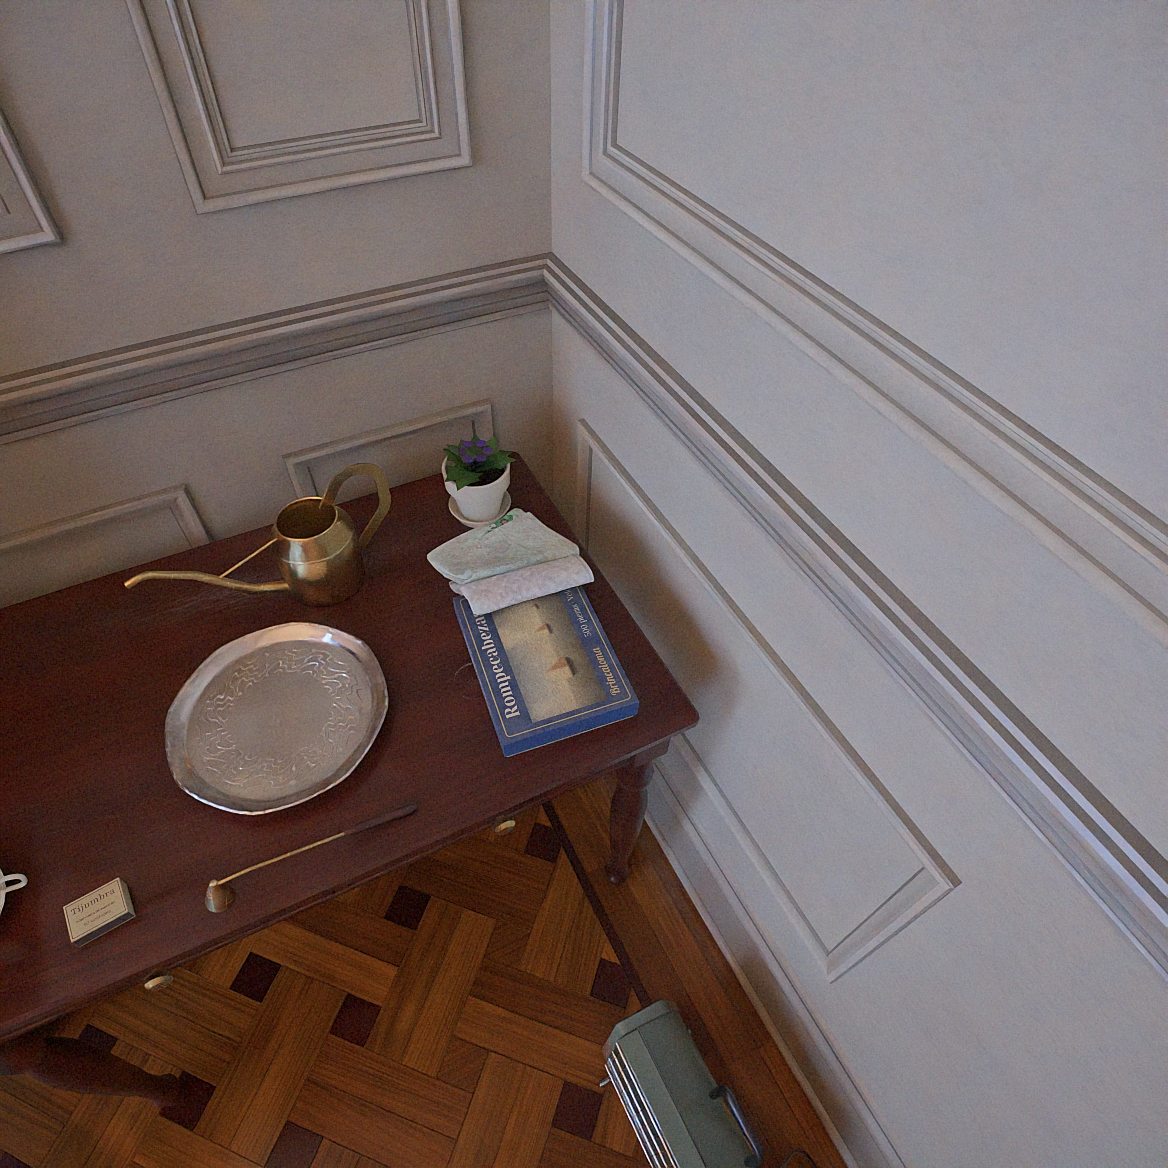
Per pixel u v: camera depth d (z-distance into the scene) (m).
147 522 1.188
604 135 0.904
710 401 0.910
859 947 0.991
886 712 0.796
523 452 1.466
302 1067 1.334
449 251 1.106
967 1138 0.918
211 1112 1.281
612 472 1.245
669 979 1.449
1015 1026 0.762
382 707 0.976
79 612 1.106
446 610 1.122
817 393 0.728
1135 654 0.511
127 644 1.069
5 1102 1.274
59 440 1.030
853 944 1.013
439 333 1.185
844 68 0.566
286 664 1.032
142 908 0.823
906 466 0.654
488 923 1.515
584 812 1.680
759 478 0.836
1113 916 0.587
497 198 1.081
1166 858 0.537
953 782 0.733
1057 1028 0.703
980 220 0.509
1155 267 0.418
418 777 0.940
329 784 0.902
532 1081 1.329
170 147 0.851
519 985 1.438
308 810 0.907
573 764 0.956
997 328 0.527
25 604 1.115
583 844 1.630
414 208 1.037
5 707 0.993
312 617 1.109
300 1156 1.243
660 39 0.756
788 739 1.014
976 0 0.455
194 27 0.777
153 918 0.816
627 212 0.902
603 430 1.237
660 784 1.525
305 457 1.225
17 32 0.716
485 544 1.192
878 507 0.704
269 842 0.879
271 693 1.000
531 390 1.366
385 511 1.150
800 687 0.932
